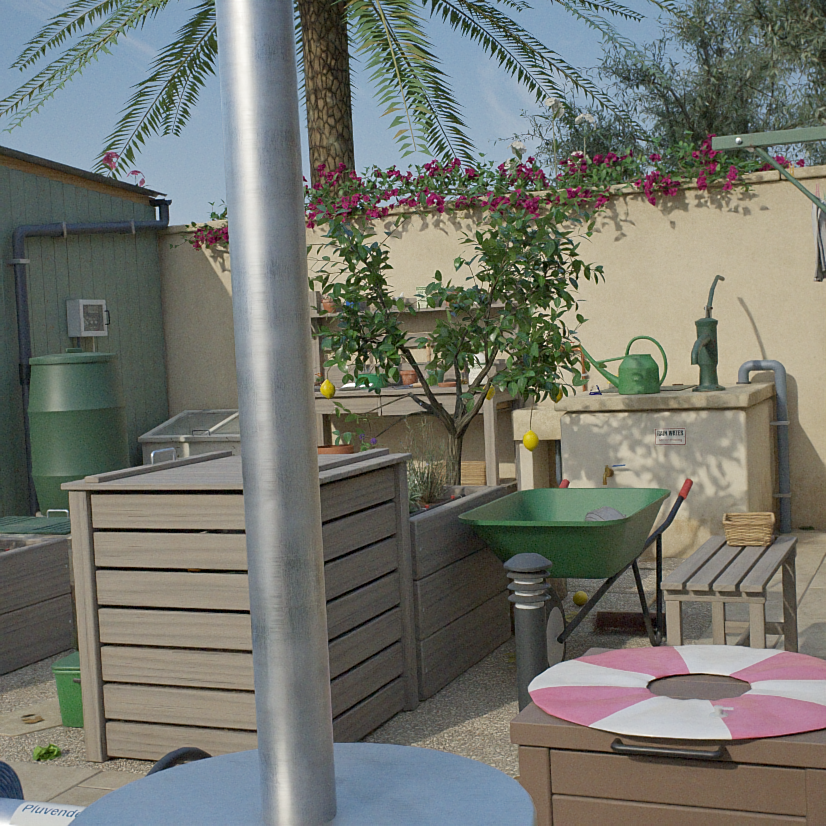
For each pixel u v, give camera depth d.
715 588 3.714
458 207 7.894
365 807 1.142
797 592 5.751
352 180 8.583
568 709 2.387
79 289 8.051
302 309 1.089
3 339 7.403
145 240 8.711
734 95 14.251
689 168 7.589
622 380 6.863
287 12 1.076
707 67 14.772
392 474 4.174
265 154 1.067
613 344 7.763
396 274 8.259
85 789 3.638
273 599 1.090
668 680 2.599
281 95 1.071
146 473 4.005
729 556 4.131
